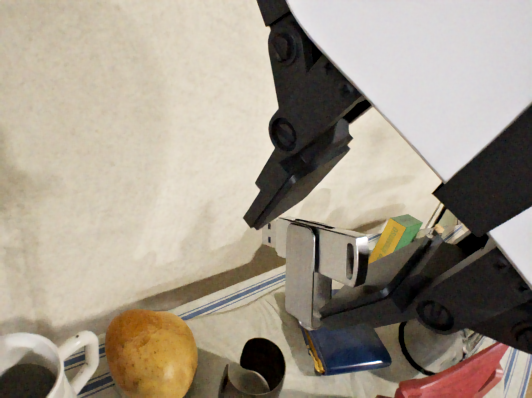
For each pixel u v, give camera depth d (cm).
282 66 7.7
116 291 38.8
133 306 42.3
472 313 6.1
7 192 24.5
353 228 82.4
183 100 31.5
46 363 17.6
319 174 10.2
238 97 35.9
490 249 5.3
